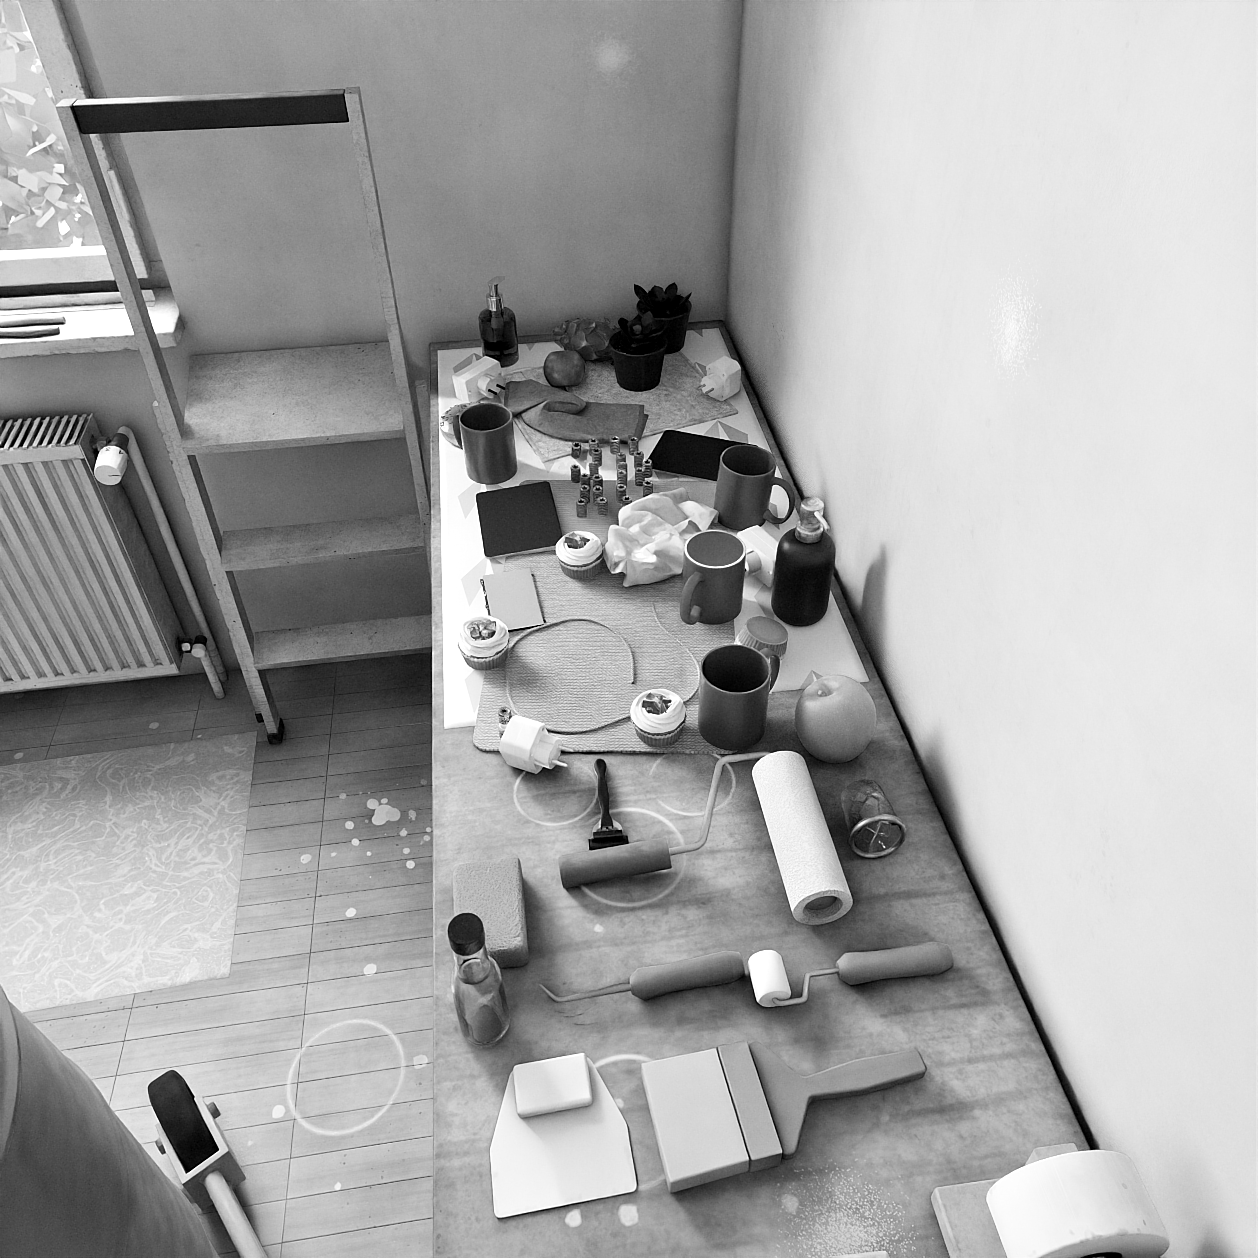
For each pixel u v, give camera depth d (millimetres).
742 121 1787
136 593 2160
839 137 1318
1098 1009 905
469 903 1068
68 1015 1887
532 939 1077
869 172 1228
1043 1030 1013
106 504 2012
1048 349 869
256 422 1895
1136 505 770
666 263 1984
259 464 2152
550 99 1769
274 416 1904
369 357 1984
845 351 1375
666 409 1808
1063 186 825
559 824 1181
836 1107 951
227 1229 1512
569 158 1835
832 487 1491
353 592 2404
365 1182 1674
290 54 1677
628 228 1931
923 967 1024
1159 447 736
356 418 1906
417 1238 1615
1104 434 801
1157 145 708
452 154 1806
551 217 1898
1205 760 723
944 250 1047
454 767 1243
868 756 1246
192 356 1974
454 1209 896
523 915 1060
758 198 1733
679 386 1863
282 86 1705
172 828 2176
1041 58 840
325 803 2216
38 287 1972
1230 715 692
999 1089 962
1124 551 791
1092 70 773
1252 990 702
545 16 1689
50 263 1907
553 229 1913
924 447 1146
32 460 1933
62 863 2120
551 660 1365
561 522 1579
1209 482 688
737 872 1131
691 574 1368
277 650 2195
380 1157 1700
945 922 1085
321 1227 1629
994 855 1078
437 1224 888
